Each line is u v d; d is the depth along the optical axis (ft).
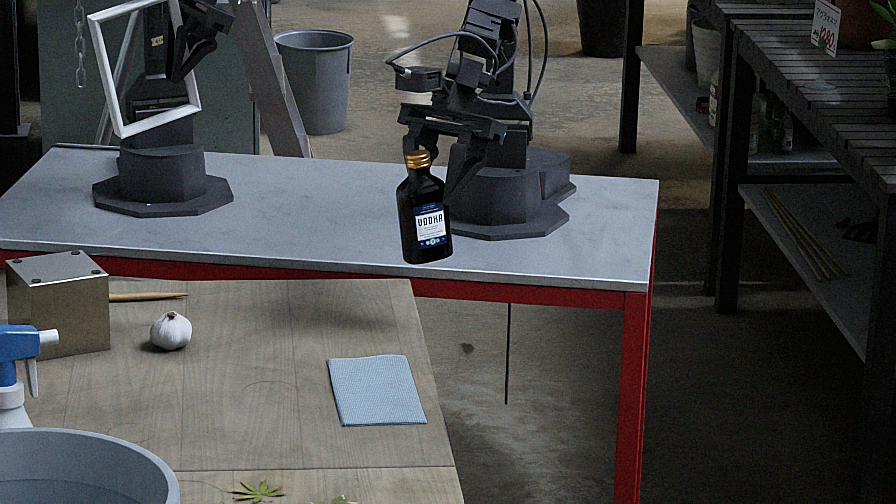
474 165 8.852
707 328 16.358
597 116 21.834
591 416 14.741
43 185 10.718
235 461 7.793
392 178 10.977
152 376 8.512
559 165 10.706
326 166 11.141
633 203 10.696
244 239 10.033
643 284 9.639
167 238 10.017
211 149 16.849
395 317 9.188
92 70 16.540
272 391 8.404
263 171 11.031
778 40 15.446
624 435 9.894
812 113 13.947
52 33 16.410
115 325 9.015
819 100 13.938
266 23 16.091
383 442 7.983
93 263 8.764
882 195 12.459
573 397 15.042
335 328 9.050
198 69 16.623
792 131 16.982
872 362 12.689
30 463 6.686
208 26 8.949
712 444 14.357
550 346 15.930
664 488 13.702
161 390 8.383
